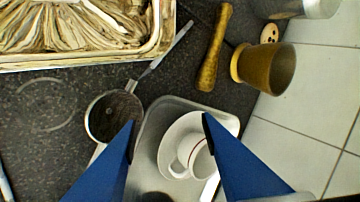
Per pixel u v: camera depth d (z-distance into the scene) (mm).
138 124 283
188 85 358
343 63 407
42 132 236
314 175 392
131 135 118
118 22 191
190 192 446
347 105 385
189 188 439
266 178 82
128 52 151
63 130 250
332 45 430
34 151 236
